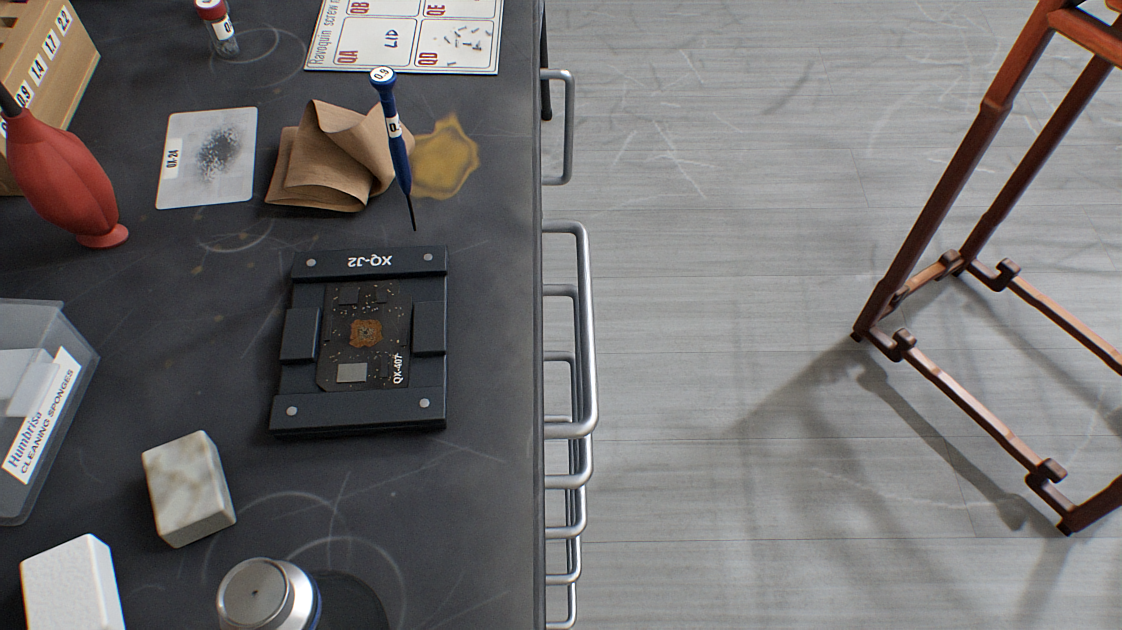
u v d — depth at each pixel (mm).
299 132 546
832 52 2013
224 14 605
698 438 1405
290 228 535
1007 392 1467
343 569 408
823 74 1965
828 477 1367
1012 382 1479
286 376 459
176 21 657
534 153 583
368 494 430
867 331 1479
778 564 1282
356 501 428
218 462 431
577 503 703
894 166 1790
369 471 438
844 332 1536
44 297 500
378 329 476
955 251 1522
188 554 411
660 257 1634
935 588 1266
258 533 418
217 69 624
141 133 583
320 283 497
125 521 421
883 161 1799
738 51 2011
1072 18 927
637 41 2029
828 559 1288
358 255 502
